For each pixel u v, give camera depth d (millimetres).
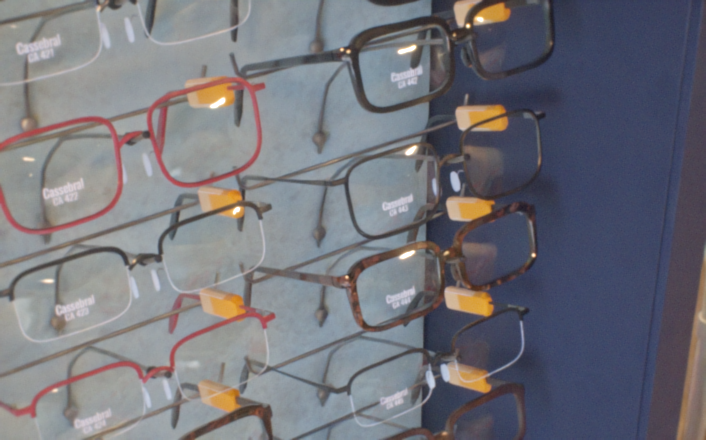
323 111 808
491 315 787
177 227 624
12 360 760
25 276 592
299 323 880
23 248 734
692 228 721
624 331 771
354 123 835
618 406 796
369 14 806
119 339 799
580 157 758
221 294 731
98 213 583
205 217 631
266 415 710
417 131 870
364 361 932
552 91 762
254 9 756
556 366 836
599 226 762
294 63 680
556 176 781
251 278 805
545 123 775
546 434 867
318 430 864
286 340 880
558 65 751
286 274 756
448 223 891
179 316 818
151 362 821
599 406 811
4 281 736
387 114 848
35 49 538
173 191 776
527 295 840
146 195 767
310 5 778
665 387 772
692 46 662
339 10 792
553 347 833
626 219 741
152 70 734
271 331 869
